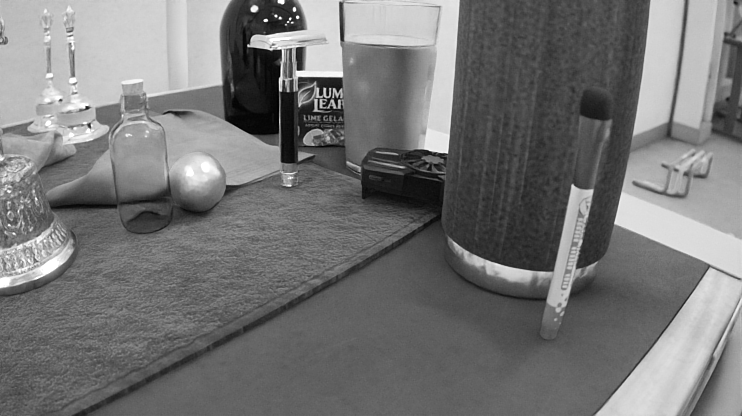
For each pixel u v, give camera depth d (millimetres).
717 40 2899
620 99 245
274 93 538
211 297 272
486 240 285
